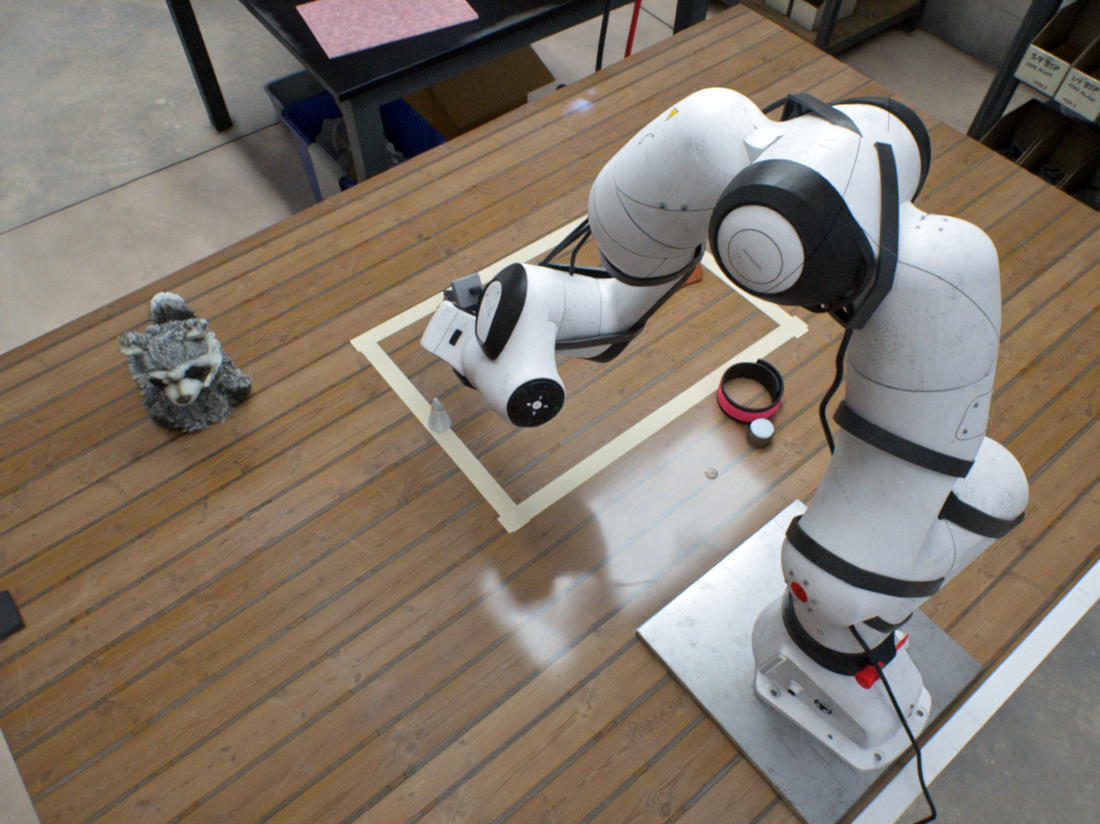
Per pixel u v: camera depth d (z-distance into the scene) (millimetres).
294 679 1041
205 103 2881
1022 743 1792
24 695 1026
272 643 1067
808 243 564
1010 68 2171
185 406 1224
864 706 935
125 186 2786
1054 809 1717
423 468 1218
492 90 2776
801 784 962
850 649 898
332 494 1191
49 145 2905
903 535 693
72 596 1100
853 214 575
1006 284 1440
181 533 1154
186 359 1112
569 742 1001
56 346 1341
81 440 1239
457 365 1031
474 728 1009
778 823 952
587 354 981
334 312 1389
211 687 1034
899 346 616
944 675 1036
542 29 1885
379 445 1240
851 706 938
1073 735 1802
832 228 563
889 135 619
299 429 1254
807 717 996
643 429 1260
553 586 1115
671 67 1799
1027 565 1139
